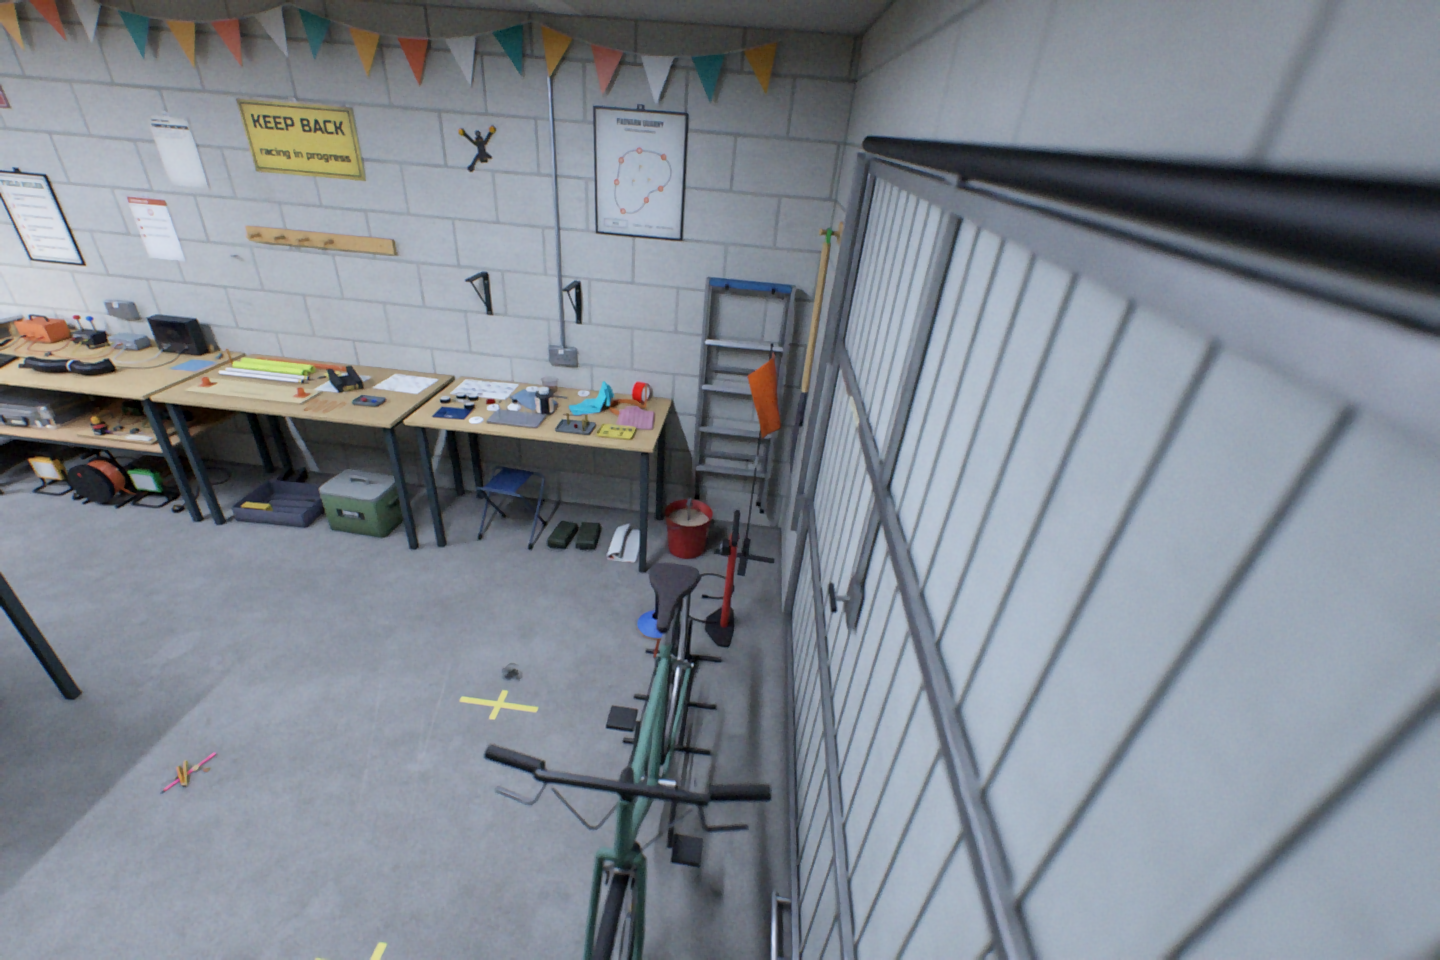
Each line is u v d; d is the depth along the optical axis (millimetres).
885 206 1754
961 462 904
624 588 3074
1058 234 644
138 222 3120
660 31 2473
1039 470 679
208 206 3041
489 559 3197
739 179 2714
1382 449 318
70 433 3160
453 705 2407
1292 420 373
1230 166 364
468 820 2024
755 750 2326
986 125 864
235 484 3637
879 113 1795
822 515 2254
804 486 2616
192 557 3052
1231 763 388
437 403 3032
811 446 2516
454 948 1715
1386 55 300
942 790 849
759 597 3085
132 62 2749
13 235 3239
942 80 1131
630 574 3171
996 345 839
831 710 1658
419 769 2167
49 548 3037
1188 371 457
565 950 1729
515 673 2563
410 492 3692
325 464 3774
